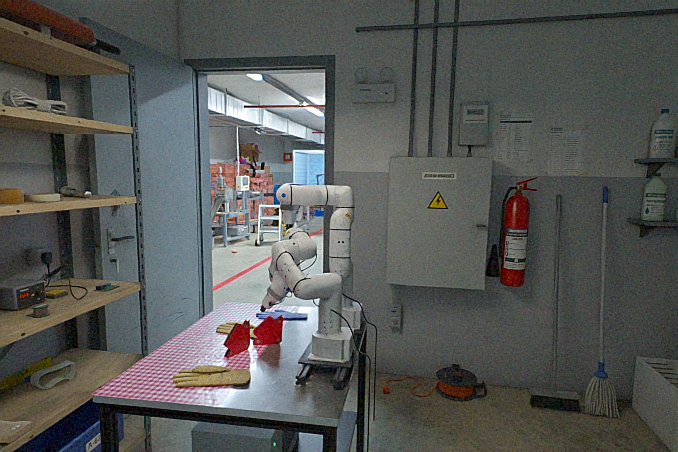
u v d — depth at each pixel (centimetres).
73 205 162.0
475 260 259.8
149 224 255.1
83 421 210.8
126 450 198.5
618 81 253.1
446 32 266.7
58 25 159.6
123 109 229.7
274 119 905.9
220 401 123.4
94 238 217.9
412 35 270.6
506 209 262.6
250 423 121.1
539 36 257.6
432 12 266.7
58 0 203.2
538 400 261.1
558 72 258.2
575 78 256.9
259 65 290.7
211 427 157.2
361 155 286.1
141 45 242.4
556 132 262.3
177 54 298.1
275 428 120.1
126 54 230.7
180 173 285.4
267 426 120.4
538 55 259.0
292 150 1687.1
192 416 124.0
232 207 846.3
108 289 190.8
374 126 282.1
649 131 253.5
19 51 160.1
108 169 220.4
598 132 258.3
